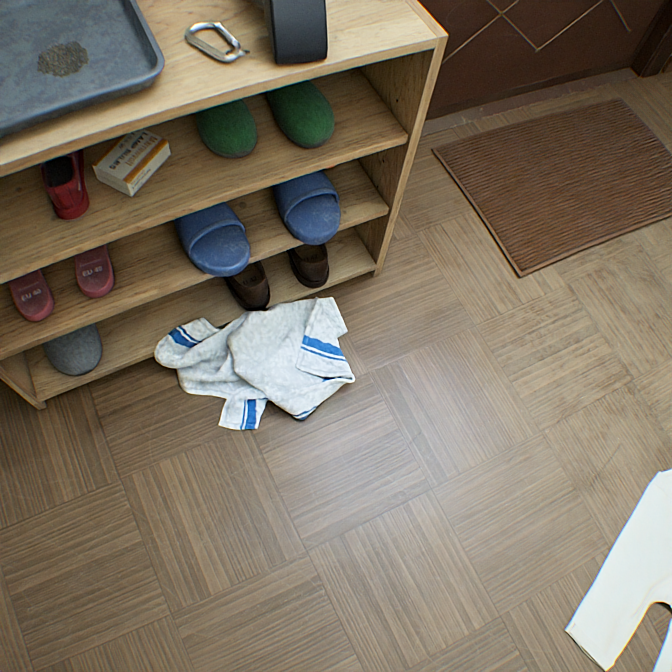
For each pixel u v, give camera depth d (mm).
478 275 1178
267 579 906
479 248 1206
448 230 1220
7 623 839
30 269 683
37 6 626
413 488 986
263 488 967
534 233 1227
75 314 838
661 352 1136
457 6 1048
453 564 937
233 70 598
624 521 985
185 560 908
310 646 868
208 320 1039
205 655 850
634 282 1204
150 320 1030
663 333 1156
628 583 933
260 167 760
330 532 945
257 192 954
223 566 909
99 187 729
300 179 894
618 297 1184
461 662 872
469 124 1360
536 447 1032
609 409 1074
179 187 737
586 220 1256
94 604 866
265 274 1022
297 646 866
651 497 1000
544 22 1191
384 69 791
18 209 707
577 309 1163
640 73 1495
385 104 831
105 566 893
